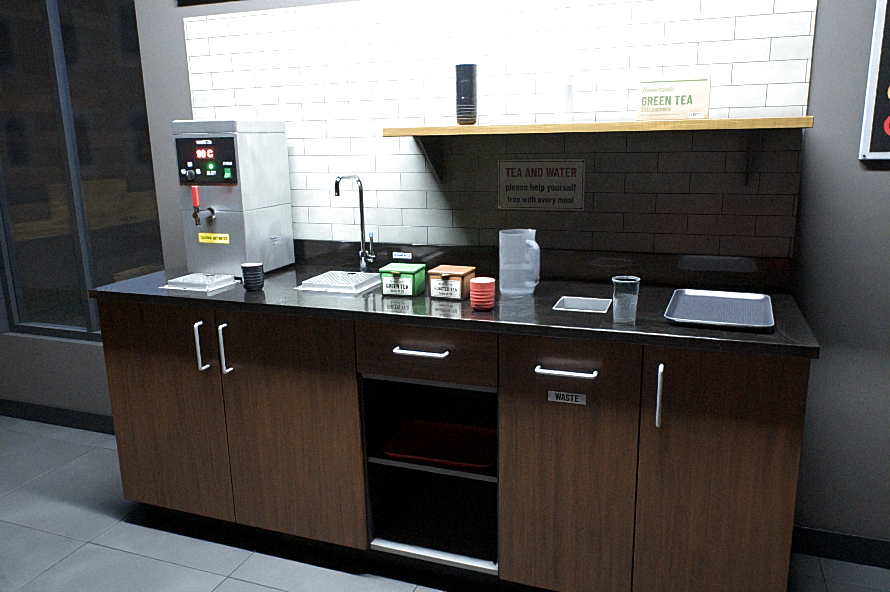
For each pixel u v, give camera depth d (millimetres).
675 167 2146
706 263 2167
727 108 2059
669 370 1699
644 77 1925
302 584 2163
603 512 1845
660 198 2182
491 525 2258
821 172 2015
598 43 2147
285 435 2172
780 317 1801
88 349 3244
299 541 2351
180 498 2398
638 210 2214
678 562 1800
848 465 2165
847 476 2173
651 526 1805
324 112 2533
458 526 2256
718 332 1678
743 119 1831
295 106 2569
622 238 2251
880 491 2148
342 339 2018
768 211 2081
